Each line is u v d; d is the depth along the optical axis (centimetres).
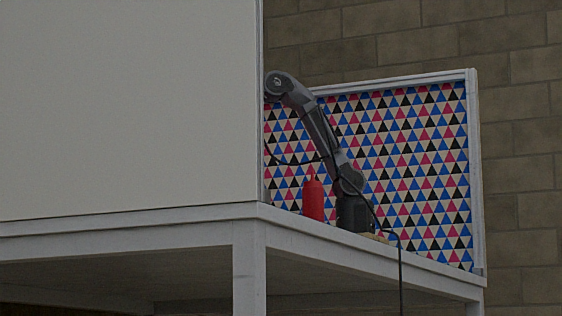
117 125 216.0
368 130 372.6
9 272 287.6
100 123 217.6
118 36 219.4
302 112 269.5
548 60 433.0
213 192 205.5
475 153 354.2
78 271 288.1
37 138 222.6
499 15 443.8
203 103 209.5
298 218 218.6
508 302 423.3
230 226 204.8
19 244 221.9
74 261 266.2
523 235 425.3
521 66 436.8
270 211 207.0
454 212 356.6
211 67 210.2
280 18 482.2
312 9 476.8
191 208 207.4
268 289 347.4
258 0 211.6
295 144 382.1
